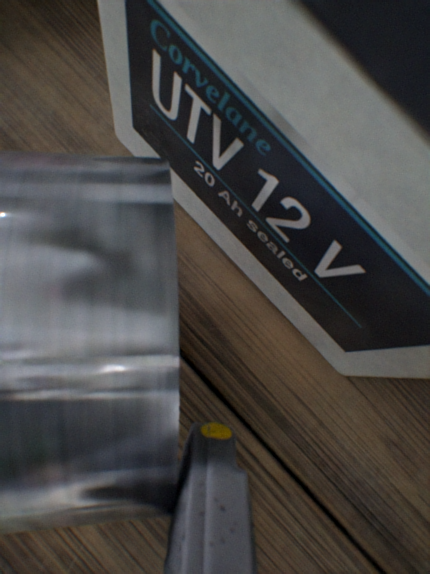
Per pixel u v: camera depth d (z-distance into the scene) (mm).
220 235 196
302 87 93
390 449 205
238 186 147
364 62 77
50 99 212
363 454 203
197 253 209
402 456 206
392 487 202
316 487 196
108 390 83
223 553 73
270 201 137
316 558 190
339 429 203
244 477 89
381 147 88
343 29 75
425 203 90
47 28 219
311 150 105
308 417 202
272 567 186
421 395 213
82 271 85
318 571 189
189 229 211
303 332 202
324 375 207
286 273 168
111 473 89
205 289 206
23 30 217
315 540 191
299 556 189
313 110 96
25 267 83
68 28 221
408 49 69
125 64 149
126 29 131
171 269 88
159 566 179
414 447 207
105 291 84
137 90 155
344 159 99
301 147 107
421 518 201
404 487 203
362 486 200
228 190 155
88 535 177
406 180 89
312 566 189
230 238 189
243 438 195
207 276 207
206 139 141
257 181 135
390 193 96
